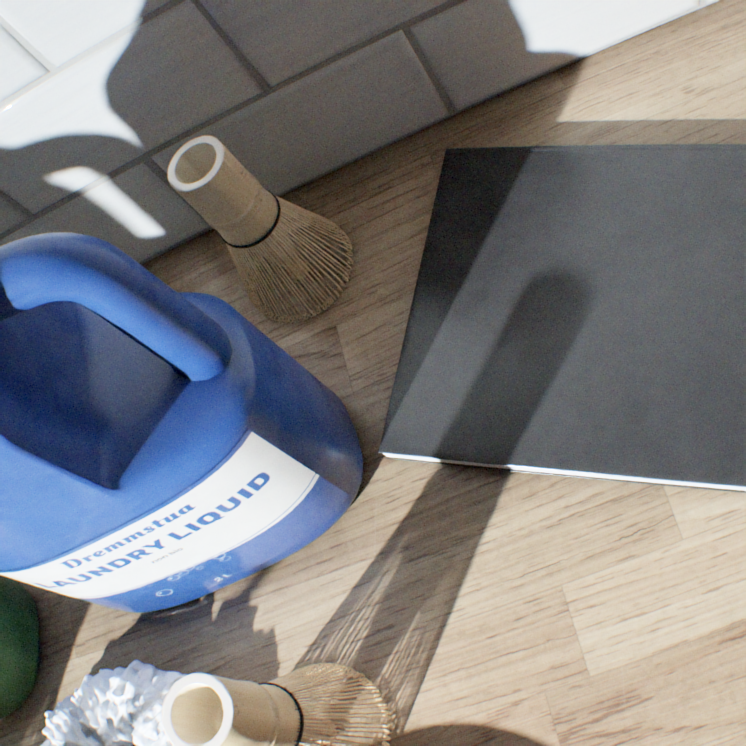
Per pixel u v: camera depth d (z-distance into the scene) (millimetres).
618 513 414
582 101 504
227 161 437
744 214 432
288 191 557
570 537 418
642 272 442
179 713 342
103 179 511
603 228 458
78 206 523
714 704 366
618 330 435
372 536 455
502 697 402
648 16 493
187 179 453
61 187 505
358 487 460
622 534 409
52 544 377
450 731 404
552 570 415
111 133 481
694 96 478
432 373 465
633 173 463
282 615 457
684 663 378
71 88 449
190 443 365
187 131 497
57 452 332
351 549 457
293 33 454
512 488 437
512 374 448
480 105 529
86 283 310
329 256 503
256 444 382
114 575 419
